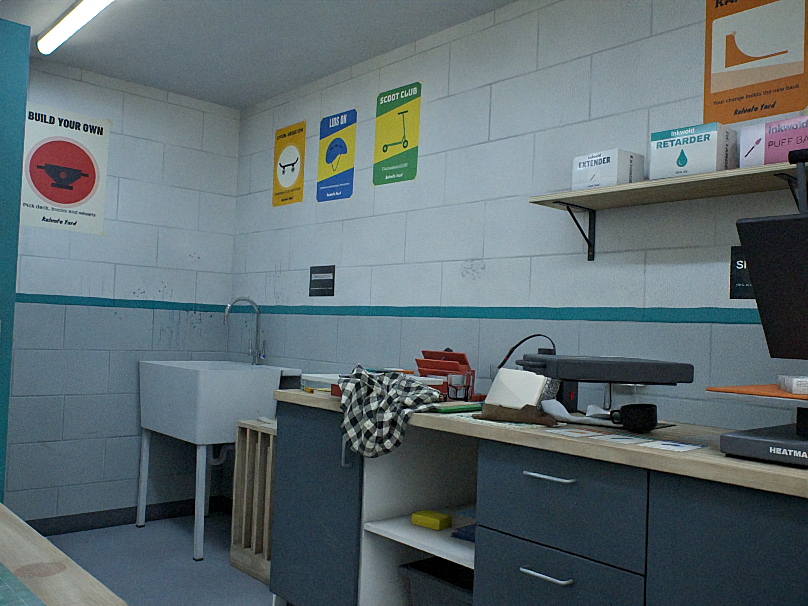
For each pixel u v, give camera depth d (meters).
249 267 4.104
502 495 1.890
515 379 2.243
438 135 3.012
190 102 4.071
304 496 2.550
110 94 3.779
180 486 4.041
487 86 2.822
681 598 1.521
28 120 3.520
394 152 3.214
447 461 2.583
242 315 4.135
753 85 2.061
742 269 2.056
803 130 1.781
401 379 2.252
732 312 2.074
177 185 4.023
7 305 2.354
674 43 2.249
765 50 2.042
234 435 3.424
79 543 3.491
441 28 3.006
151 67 3.614
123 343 3.829
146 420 3.741
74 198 3.662
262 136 4.071
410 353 3.071
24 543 0.771
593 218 2.428
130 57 3.487
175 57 3.463
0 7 2.977
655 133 2.083
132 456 3.863
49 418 3.590
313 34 3.122
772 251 1.662
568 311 2.489
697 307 2.151
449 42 2.992
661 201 2.229
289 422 2.643
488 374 2.743
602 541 1.666
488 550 1.916
